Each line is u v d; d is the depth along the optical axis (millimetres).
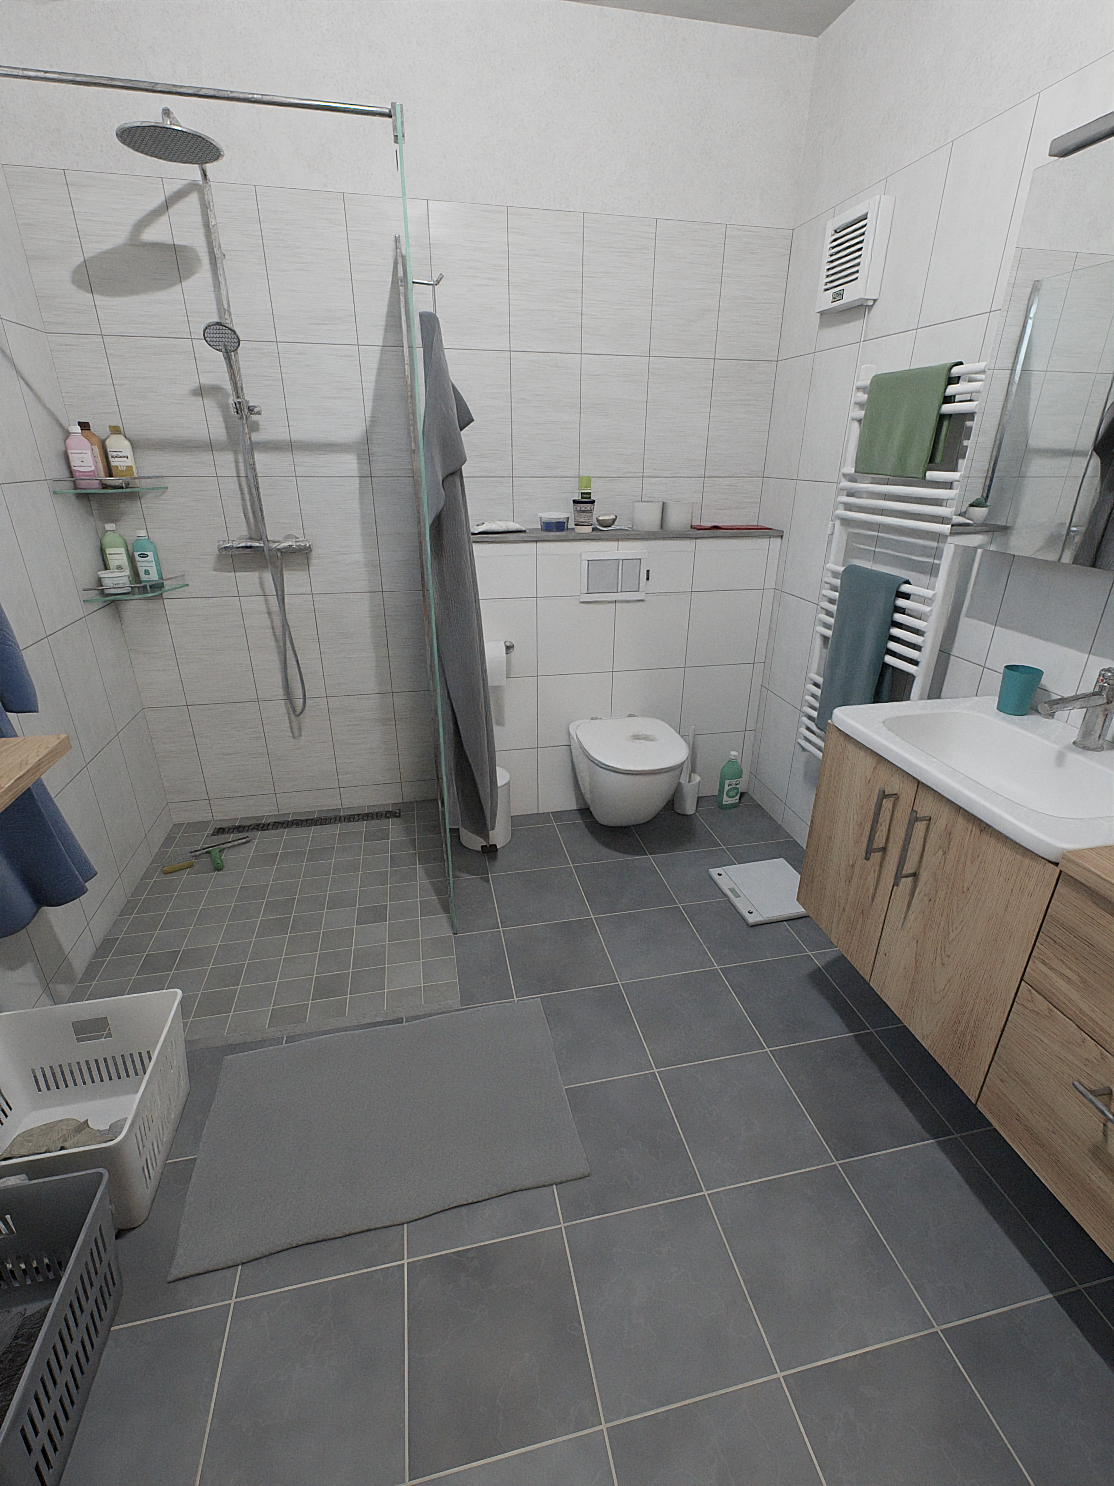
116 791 2216
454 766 2138
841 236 2013
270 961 1966
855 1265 1250
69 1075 1514
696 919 2167
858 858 1498
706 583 2550
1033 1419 1053
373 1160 1420
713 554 2510
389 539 2435
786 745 2628
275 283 2073
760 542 2532
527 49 1990
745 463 2604
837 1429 1040
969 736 1540
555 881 2351
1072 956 1009
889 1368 1110
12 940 1617
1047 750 1374
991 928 1153
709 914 2190
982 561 1662
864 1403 1069
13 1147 1396
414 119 1997
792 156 2242
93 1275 1082
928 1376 1101
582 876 2380
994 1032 1164
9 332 1811
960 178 1638
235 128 1921
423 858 2465
